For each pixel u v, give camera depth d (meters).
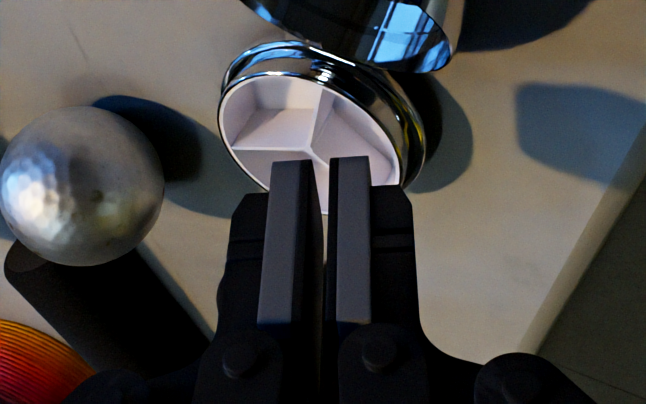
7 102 0.260
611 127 0.180
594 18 0.162
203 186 0.253
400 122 0.187
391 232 0.144
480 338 0.256
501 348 0.256
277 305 0.131
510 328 0.247
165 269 0.300
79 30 0.222
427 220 0.225
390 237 0.143
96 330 0.292
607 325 1.485
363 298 0.130
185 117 0.232
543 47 0.171
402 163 0.189
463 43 0.178
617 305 1.435
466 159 0.203
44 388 0.376
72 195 0.215
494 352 0.259
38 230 0.219
